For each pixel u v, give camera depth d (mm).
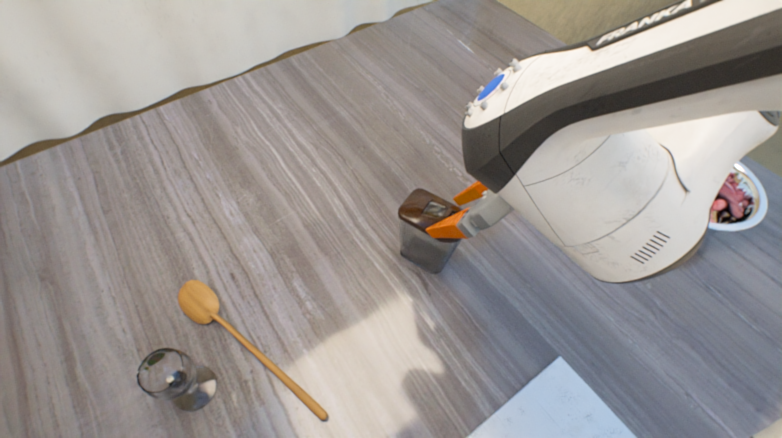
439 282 683
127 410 566
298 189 788
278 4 936
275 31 977
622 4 2312
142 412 565
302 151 843
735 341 635
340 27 1050
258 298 662
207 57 912
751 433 563
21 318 636
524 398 574
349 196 780
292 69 994
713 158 249
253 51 972
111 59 804
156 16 806
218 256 703
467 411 573
